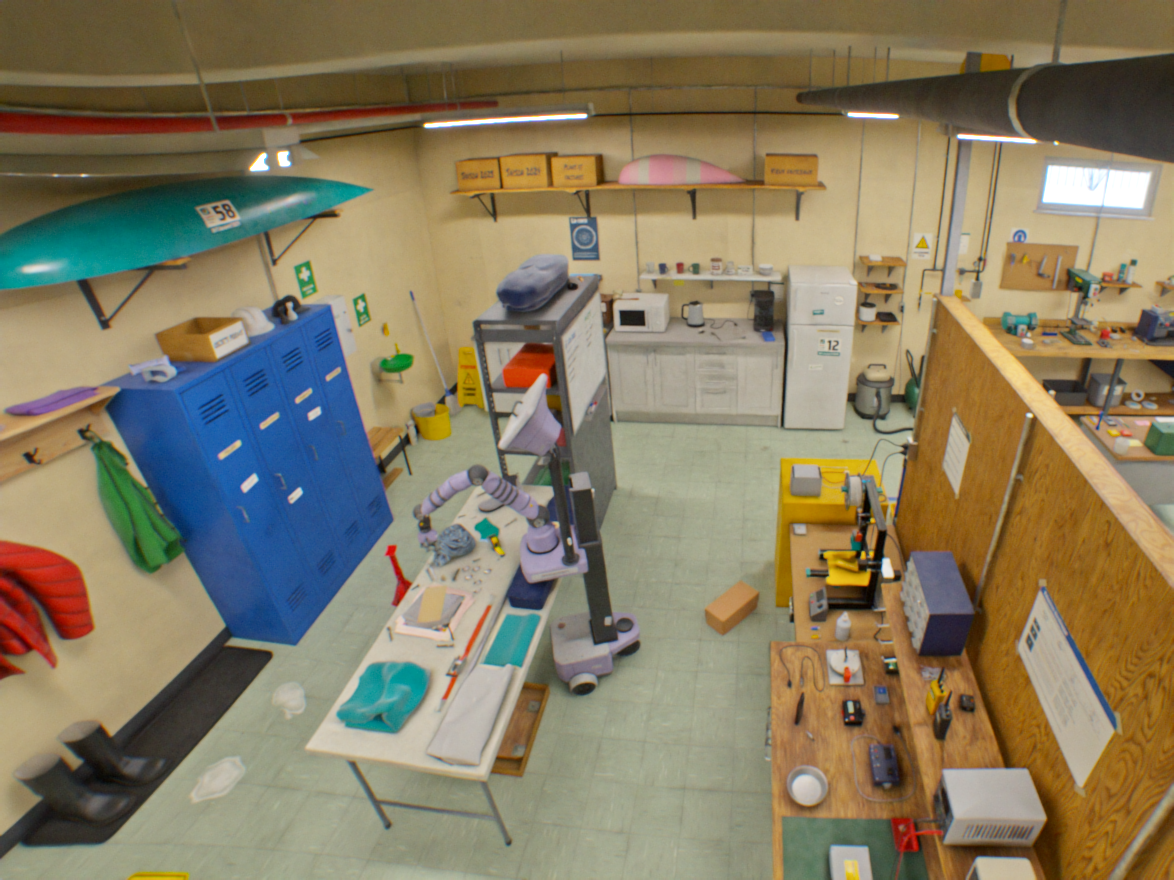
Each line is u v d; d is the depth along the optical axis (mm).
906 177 5110
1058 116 621
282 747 2652
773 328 5447
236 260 3286
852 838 1715
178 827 2348
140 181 2677
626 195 5358
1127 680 1127
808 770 1908
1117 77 514
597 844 2322
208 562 2956
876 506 2650
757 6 1174
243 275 3347
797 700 2204
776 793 1862
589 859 2266
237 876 2190
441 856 2255
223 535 2848
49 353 2336
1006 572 1778
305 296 3920
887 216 5270
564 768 2639
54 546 2372
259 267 3475
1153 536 1150
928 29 1165
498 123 5142
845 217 5304
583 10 1197
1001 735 1695
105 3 1237
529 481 4020
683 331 5467
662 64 4855
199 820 2367
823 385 5330
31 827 2378
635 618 3244
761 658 3263
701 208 5364
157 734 2699
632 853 2292
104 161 1177
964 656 1941
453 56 1432
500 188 4984
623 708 2960
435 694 2231
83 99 2437
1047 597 1499
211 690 2914
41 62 1305
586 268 5679
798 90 4872
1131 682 1114
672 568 3945
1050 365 5755
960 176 2404
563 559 2689
